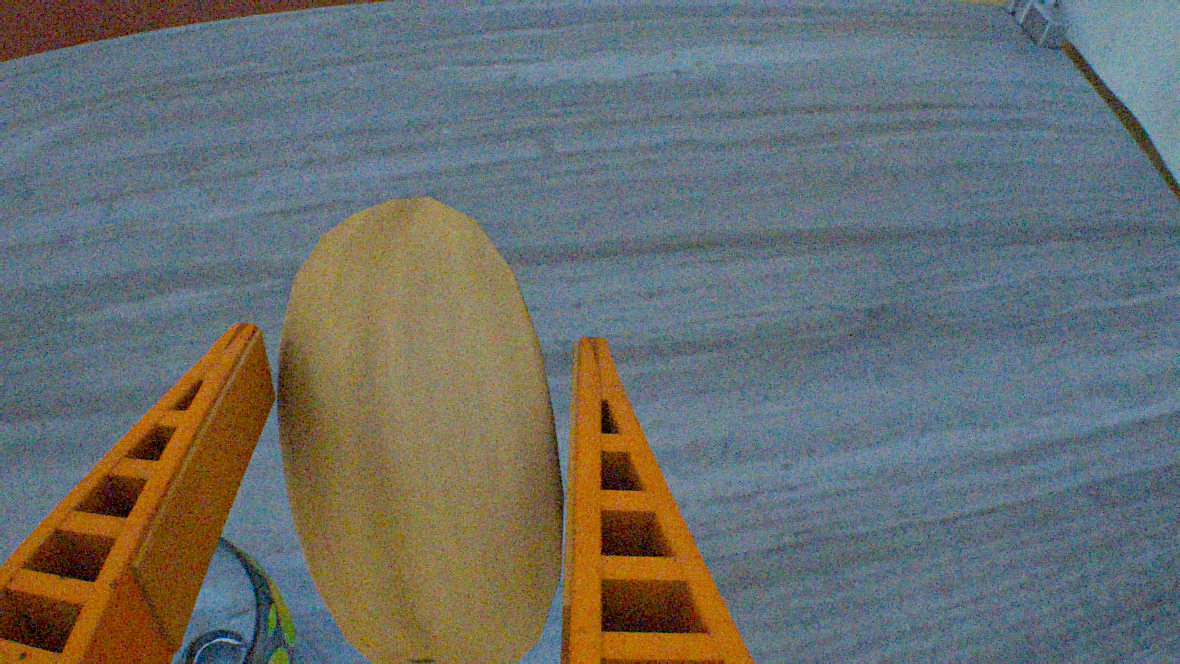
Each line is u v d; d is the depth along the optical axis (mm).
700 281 449
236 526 343
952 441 407
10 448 346
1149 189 557
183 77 508
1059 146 567
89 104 487
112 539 97
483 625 128
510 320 131
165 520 103
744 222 478
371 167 474
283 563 336
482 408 127
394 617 132
